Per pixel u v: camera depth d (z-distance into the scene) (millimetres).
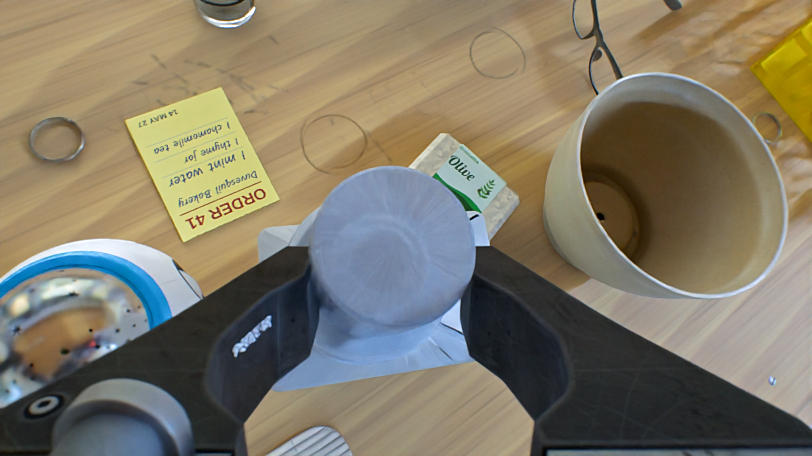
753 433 70
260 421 319
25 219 322
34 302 209
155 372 83
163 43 376
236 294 111
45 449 67
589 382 81
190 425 71
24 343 201
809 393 413
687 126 369
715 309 416
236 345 99
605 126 383
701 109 352
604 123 379
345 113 392
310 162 375
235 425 71
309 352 130
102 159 343
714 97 341
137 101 359
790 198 468
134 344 91
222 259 342
